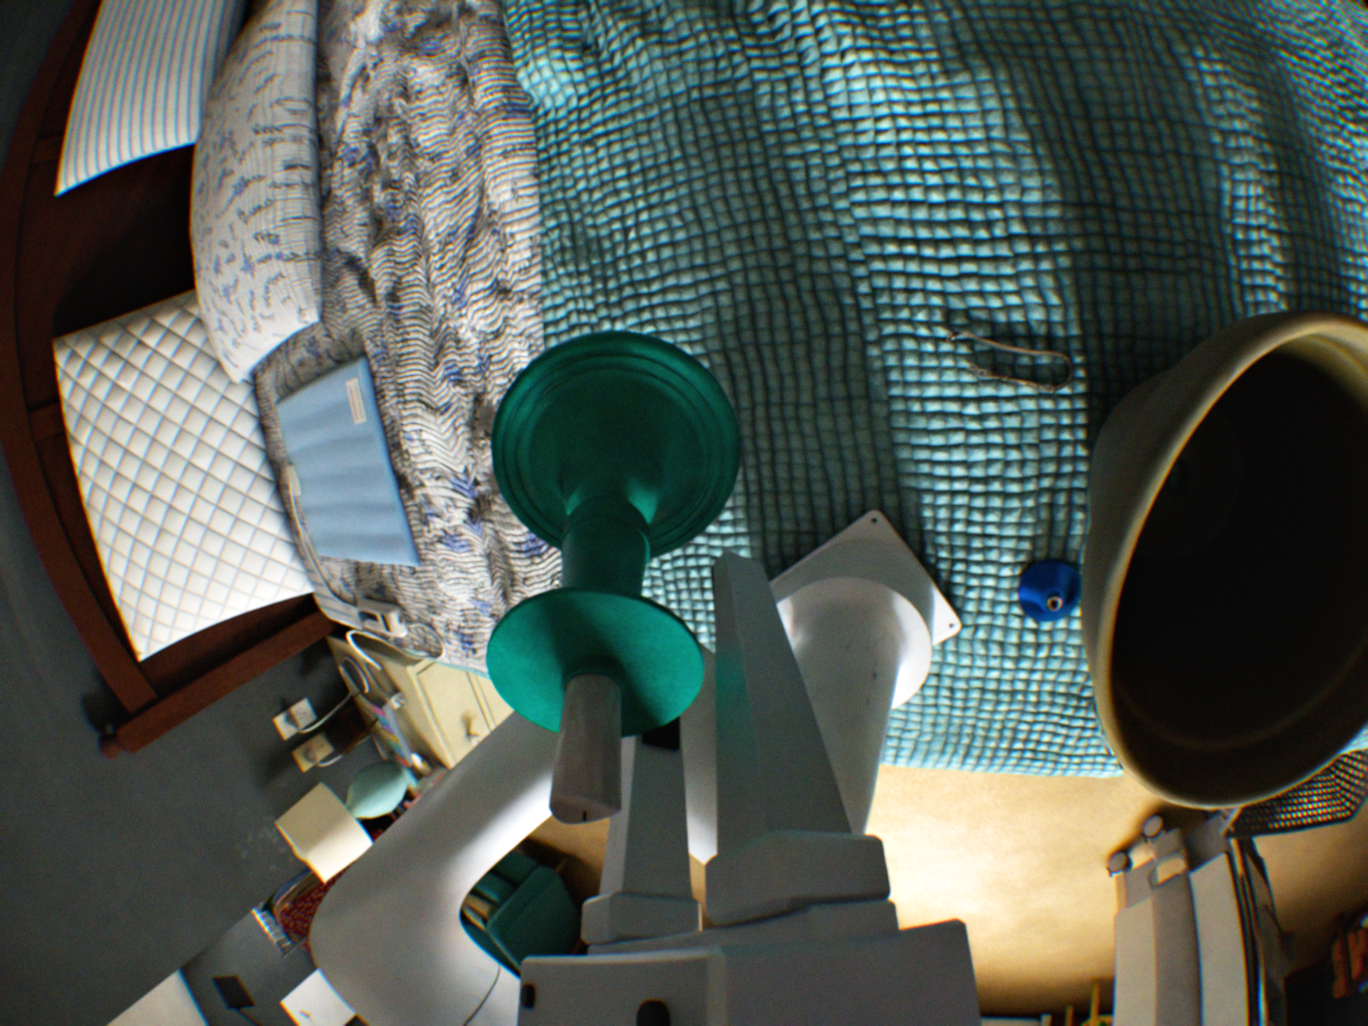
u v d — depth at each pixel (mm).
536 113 403
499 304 466
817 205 339
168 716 725
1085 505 320
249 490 784
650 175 385
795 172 337
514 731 205
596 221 422
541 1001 75
